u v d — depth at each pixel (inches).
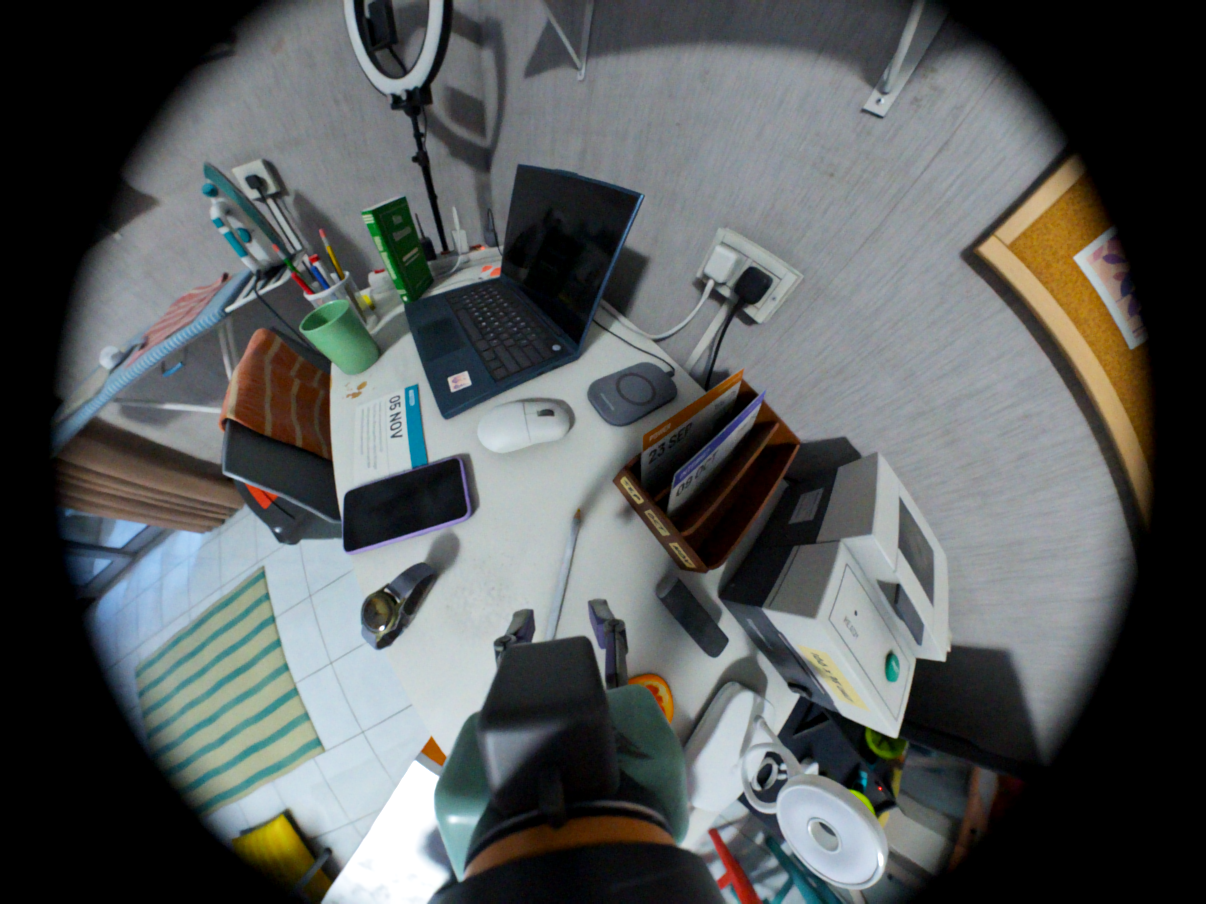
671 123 6.95
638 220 12.21
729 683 6.25
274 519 11.67
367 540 6.16
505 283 15.35
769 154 5.41
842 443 9.21
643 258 13.76
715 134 6.17
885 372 6.39
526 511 8.61
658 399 12.38
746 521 7.64
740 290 8.44
